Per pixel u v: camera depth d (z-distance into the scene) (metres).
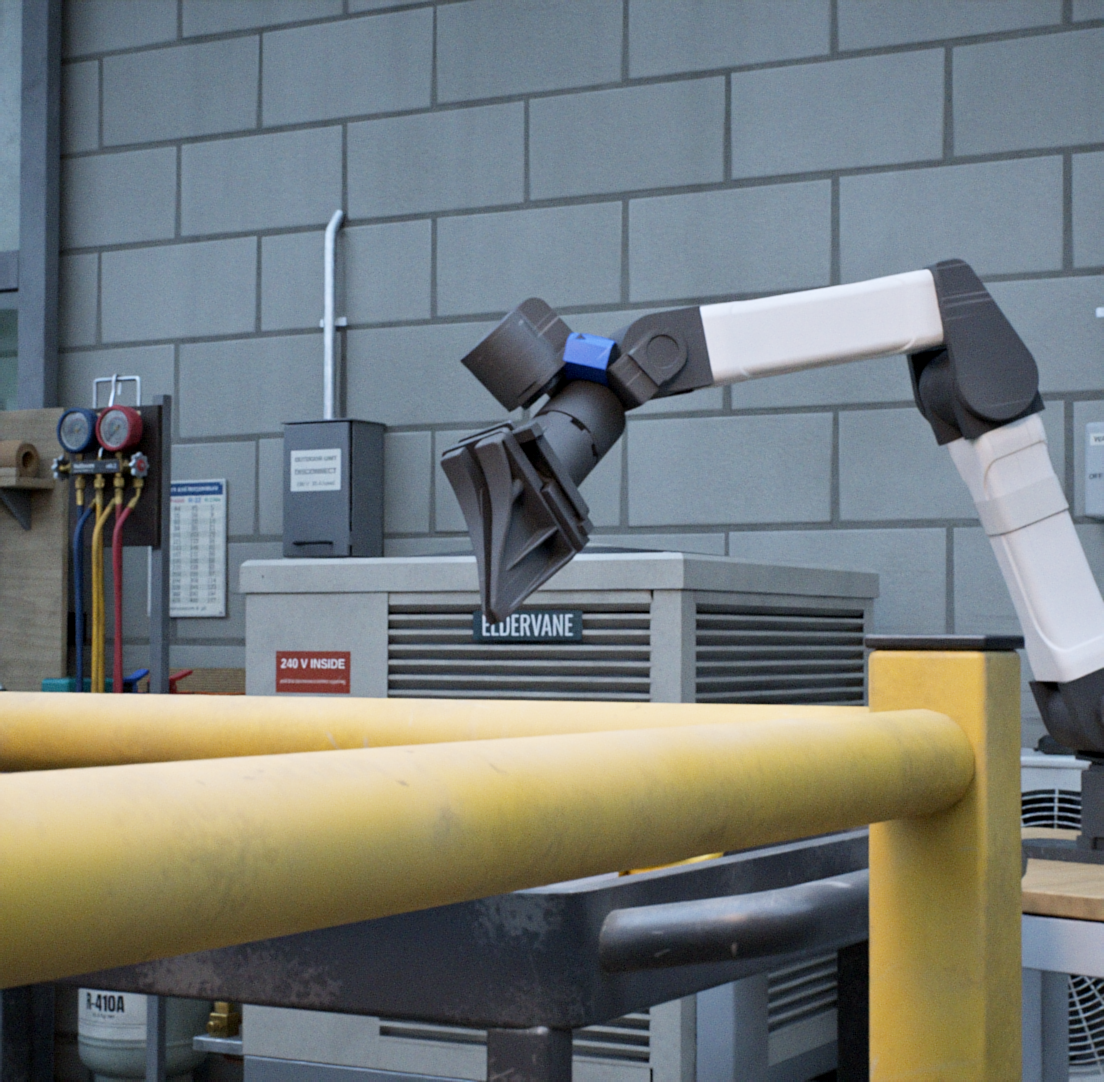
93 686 3.967
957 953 0.902
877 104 3.839
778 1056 3.233
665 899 1.202
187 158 4.543
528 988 1.117
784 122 3.920
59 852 0.433
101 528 3.990
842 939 1.420
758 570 3.182
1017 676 0.937
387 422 4.292
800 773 0.747
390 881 0.535
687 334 1.624
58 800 0.443
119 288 4.614
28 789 0.440
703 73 4.000
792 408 3.898
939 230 3.780
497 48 4.202
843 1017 1.530
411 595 3.177
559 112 4.135
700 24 4.004
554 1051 1.119
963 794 0.901
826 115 3.883
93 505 4.039
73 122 4.688
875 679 0.923
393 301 4.296
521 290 4.161
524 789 0.591
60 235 4.693
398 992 1.151
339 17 4.377
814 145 3.892
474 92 4.223
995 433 1.672
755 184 3.945
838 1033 1.533
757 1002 1.731
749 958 1.121
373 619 3.203
